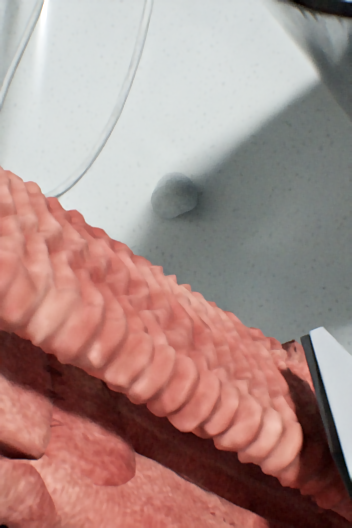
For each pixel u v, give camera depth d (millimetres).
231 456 157
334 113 356
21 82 441
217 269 375
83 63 422
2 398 113
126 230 400
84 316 103
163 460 139
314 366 121
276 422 118
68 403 126
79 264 116
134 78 407
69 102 424
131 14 412
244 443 115
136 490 121
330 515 166
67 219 131
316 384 117
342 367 115
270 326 360
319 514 162
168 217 379
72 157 420
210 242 378
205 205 381
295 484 122
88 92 419
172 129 394
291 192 362
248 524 138
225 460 151
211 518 127
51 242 114
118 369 106
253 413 116
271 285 362
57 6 434
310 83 363
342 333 345
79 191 416
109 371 107
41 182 428
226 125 380
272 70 372
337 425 103
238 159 376
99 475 117
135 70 404
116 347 104
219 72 385
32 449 111
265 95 373
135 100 405
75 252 115
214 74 386
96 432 126
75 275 111
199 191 383
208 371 114
